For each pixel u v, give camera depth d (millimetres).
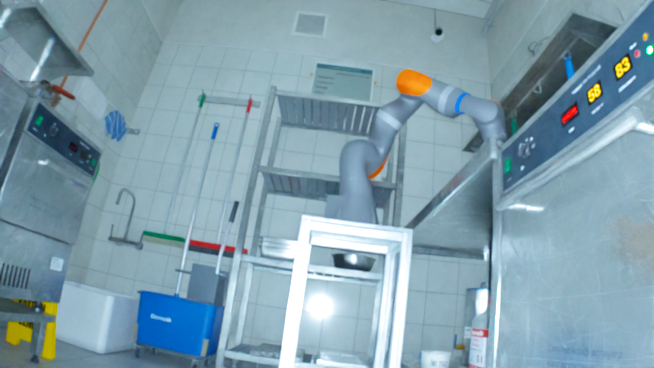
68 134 1171
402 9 2969
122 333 1747
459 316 2165
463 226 1682
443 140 2564
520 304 673
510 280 735
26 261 1010
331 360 1748
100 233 2213
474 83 2748
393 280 1806
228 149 2459
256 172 1960
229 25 2824
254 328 2086
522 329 645
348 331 2110
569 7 1665
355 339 2095
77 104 1854
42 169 1054
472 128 2611
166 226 2193
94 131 2062
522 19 2242
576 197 549
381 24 2895
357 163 1676
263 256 1879
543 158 674
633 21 426
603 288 446
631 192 420
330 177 1976
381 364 1618
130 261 2168
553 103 653
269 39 2788
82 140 1261
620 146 452
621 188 442
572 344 486
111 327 1635
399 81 1661
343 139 2525
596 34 1242
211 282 1871
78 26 1717
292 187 2229
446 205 1416
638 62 418
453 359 1843
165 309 1778
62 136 1139
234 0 2922
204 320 1775
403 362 1585
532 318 619
